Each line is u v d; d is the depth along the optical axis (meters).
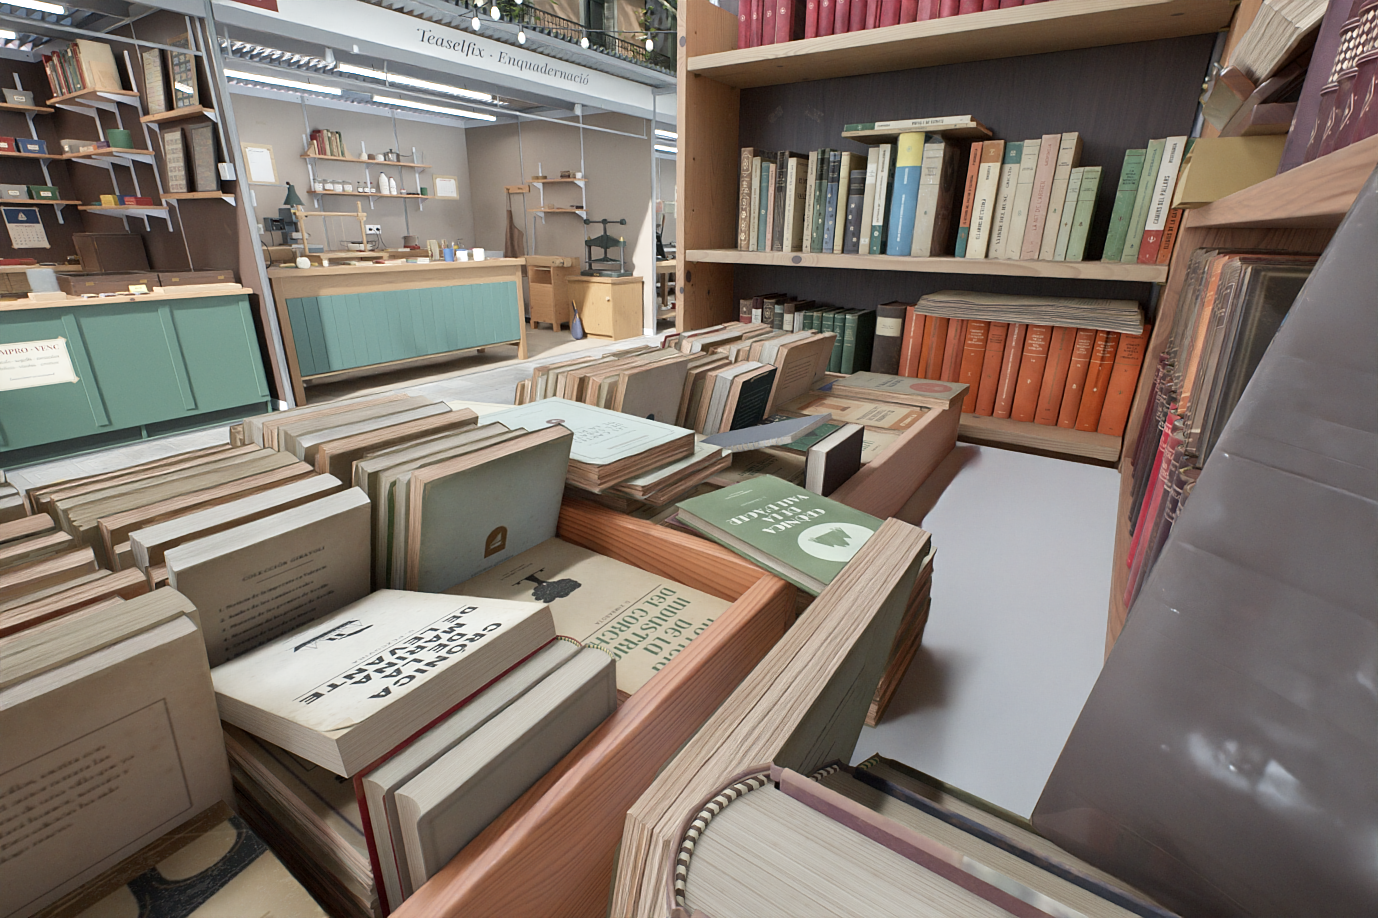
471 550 0.525
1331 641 0.165
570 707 0.326
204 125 3.750
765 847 0.117
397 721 0.297
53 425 3.345
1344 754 0.170
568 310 7.640
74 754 0.261
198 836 0.311
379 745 0.290
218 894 0.284
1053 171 1.108
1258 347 0.484
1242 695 0.179
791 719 0.178
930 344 1.305
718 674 0.420
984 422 1.245
